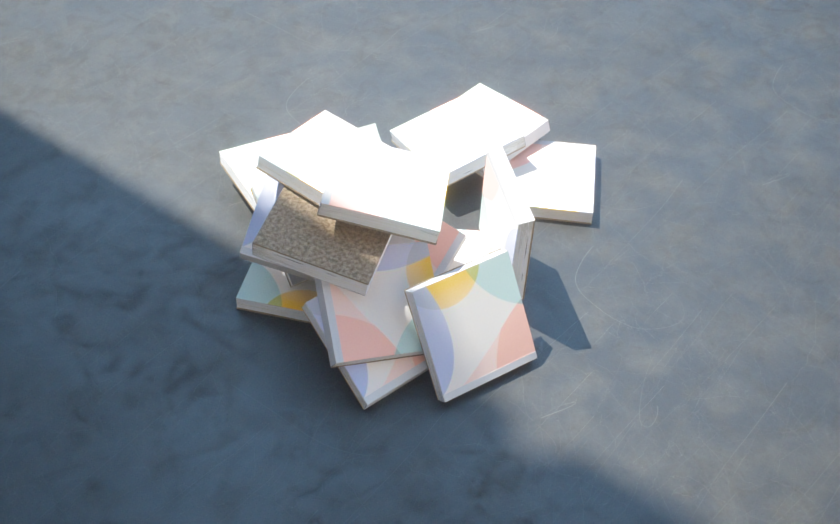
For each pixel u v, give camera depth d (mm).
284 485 979
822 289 1148
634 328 1107
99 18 1415
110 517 954
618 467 1001
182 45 1384
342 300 1027
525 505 973
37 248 1155
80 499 964
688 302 1131
